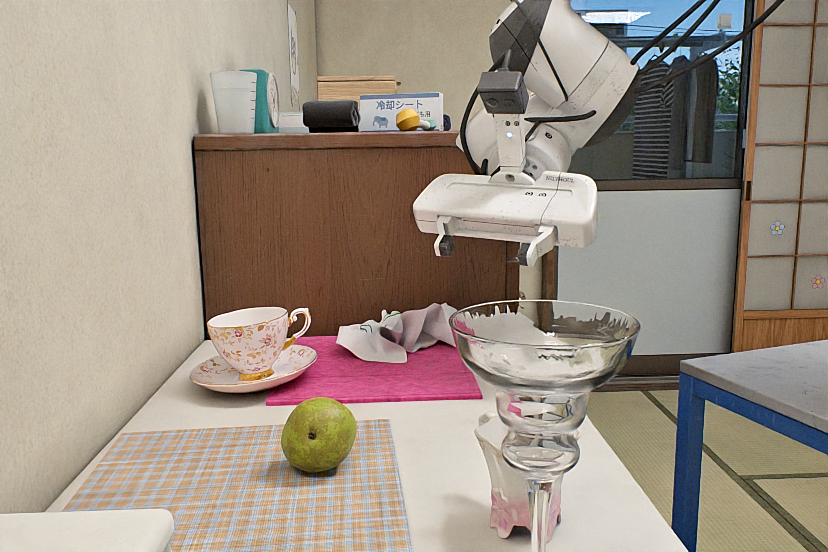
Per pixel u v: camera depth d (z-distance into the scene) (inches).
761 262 115.63
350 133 37.47
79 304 23.49
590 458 23.20
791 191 113.74
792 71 110.39
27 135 20.32
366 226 38.50
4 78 19.15
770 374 36.25
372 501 20.49
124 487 21.58
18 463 19.44
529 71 30.75
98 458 23.78
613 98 30.31
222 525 19.31
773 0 108.38
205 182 37.75
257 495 20.95
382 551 17.95
